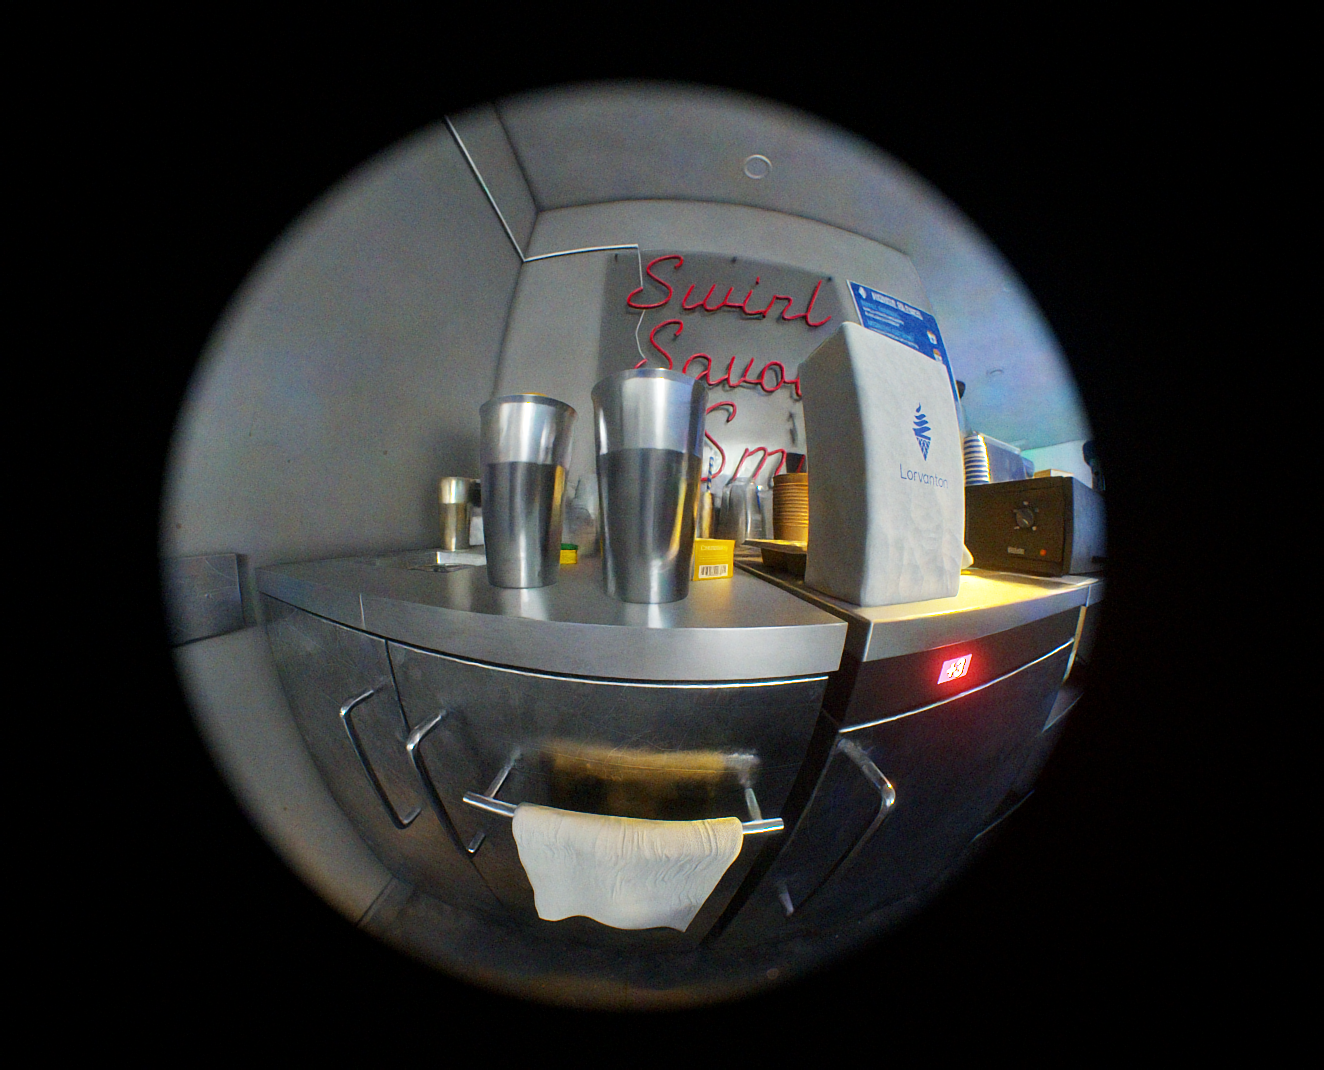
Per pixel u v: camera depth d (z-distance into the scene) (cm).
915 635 14.4
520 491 23.1
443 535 59.2
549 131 36.6
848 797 16.0
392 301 36.0
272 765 15.4
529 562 24.3
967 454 36.2
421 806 19.7
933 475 16.9
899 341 71.7
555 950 22.8
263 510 21.5
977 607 13.8
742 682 16.0
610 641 16.1
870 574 17.6
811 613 17.5
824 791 16.1
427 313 47.2
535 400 22.1
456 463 72.6
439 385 59.4
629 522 20.1
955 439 16.5
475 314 65.6
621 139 43.2
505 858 19.4
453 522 59.2
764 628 15.3
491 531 23.7
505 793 18.1
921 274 70.7
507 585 24.1
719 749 16.3
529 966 17.7
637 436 19.0
